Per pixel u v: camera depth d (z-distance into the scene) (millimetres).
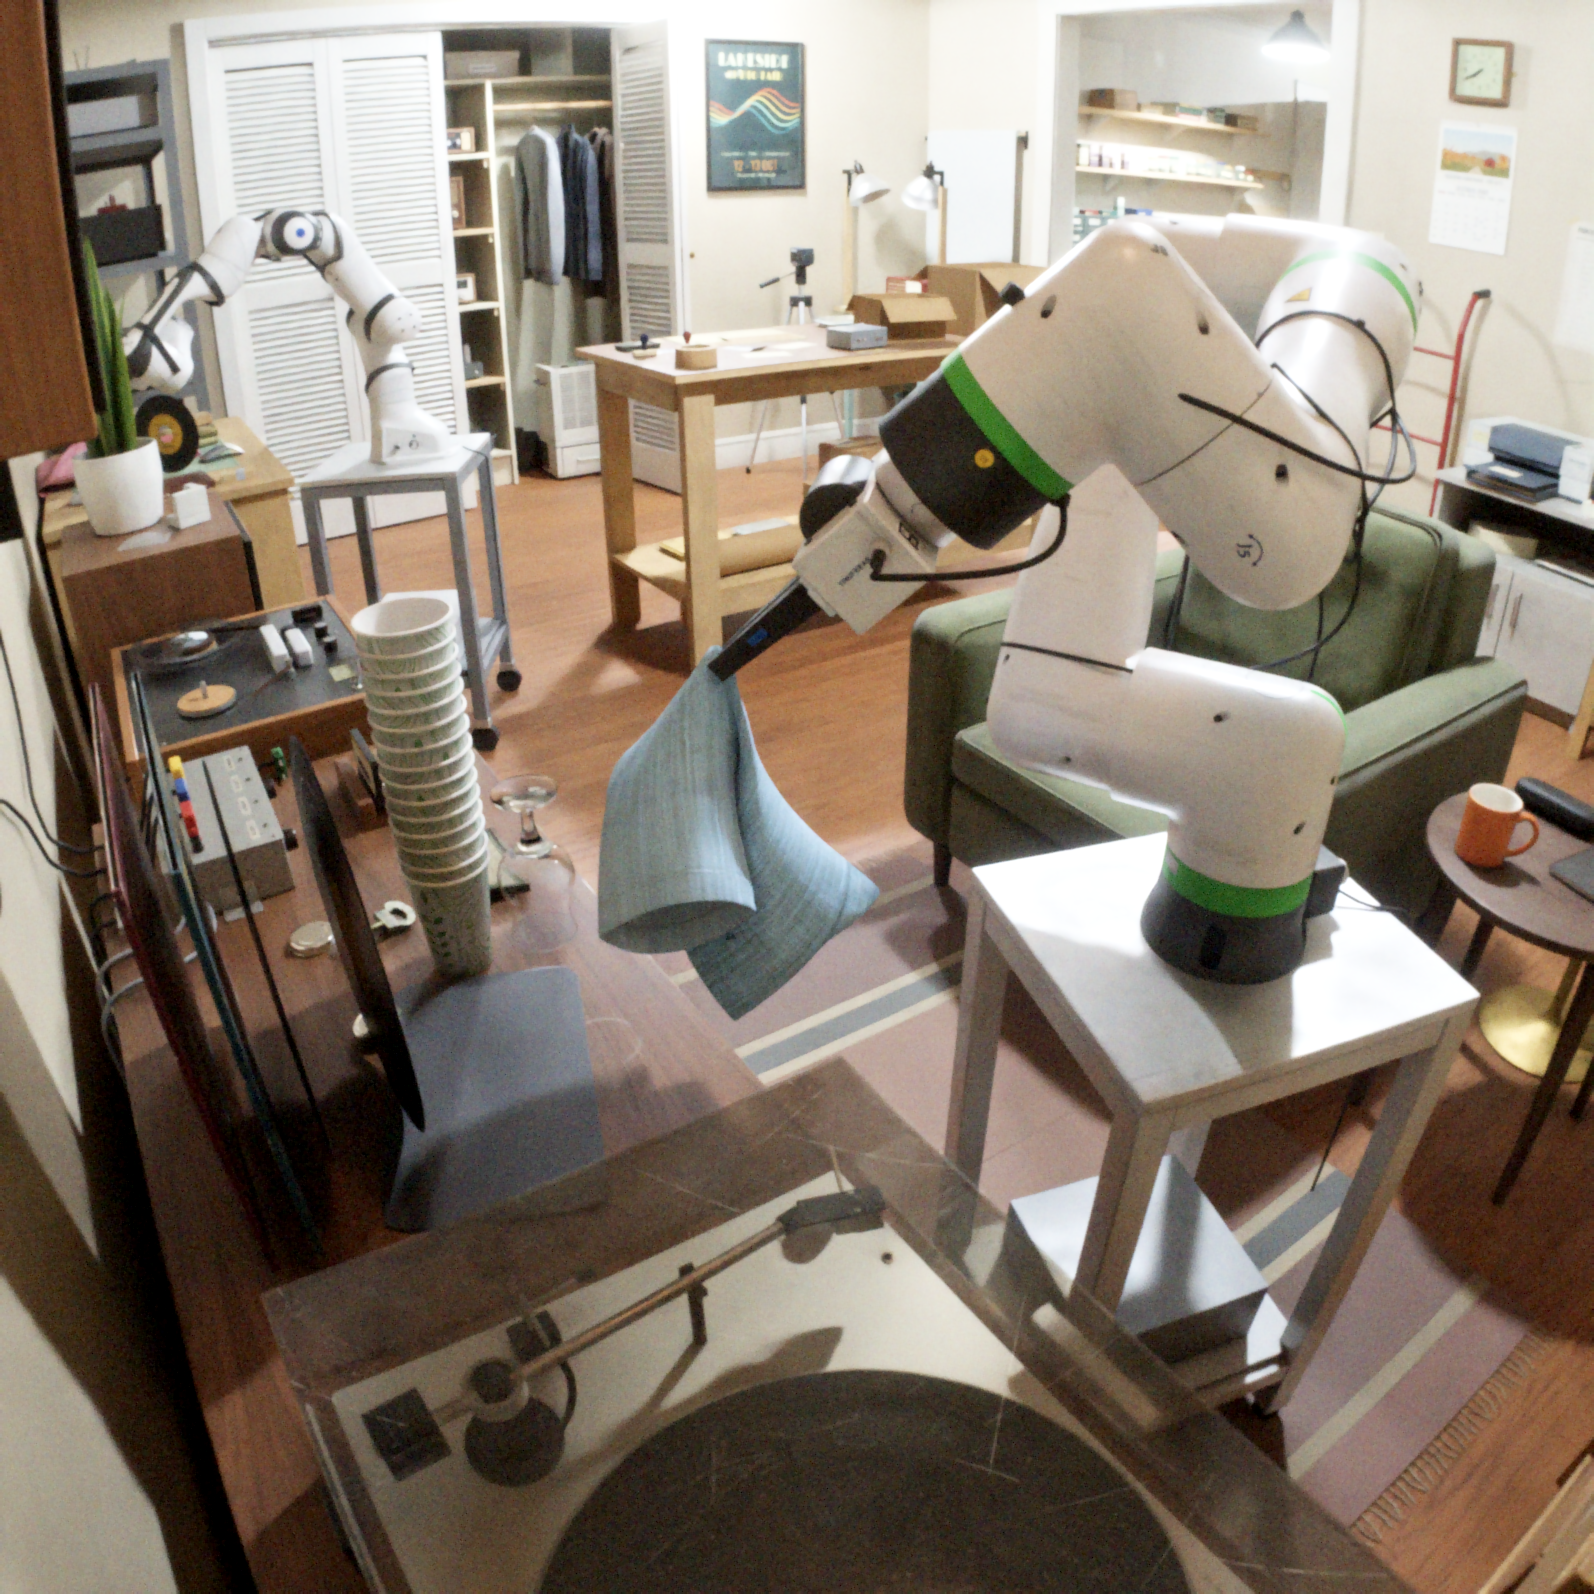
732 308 4990
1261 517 580
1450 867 1481
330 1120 839
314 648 1552
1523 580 2923
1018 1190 1634
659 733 769
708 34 4350
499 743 2899
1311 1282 1151
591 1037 933
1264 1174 1633
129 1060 883
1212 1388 1181
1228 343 563
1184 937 970
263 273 3895
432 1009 953
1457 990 933
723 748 765
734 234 4836
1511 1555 979
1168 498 603
